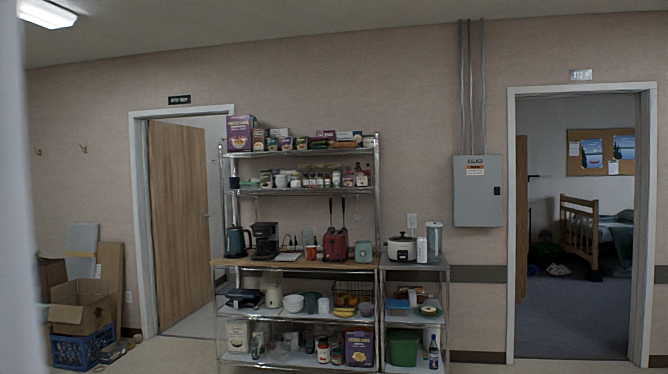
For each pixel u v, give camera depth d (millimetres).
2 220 131
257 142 2716
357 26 2658
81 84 3215
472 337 2711
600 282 4341
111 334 2955
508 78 2565
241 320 2694
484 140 2572
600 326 3187
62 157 3297
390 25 2652
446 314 2280
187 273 3779
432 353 2368
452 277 2700
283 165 2905
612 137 5228
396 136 2732
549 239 5481
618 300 3751
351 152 2533
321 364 2497
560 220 5351
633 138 5174
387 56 2711
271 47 2869
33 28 2392
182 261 3702
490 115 2602
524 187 3745
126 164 3170
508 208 2602
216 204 4746
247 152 2673
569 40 2474
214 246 4669
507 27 2545
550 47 2500
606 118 5237
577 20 2457
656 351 2474
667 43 2356
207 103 2995
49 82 3281
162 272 3393
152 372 2691
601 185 5302
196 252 3951
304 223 2900
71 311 2680
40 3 1970
